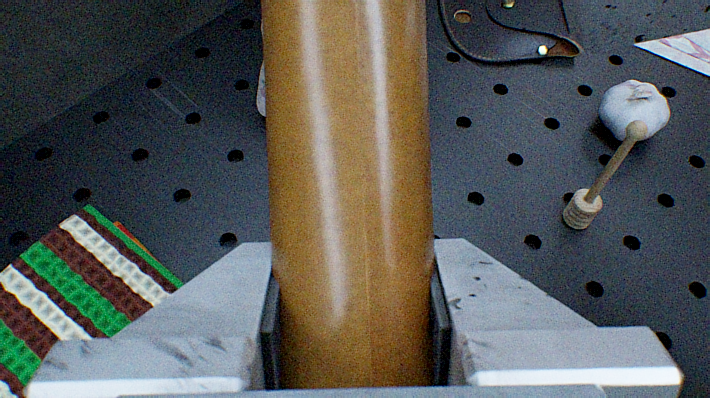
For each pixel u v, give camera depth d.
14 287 0.382
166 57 0.512
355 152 0.107
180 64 0.509
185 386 0.082
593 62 0.528
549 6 0.532
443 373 0.106
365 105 0.107
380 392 0.073
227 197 0.441
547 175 0.462
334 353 0.105
